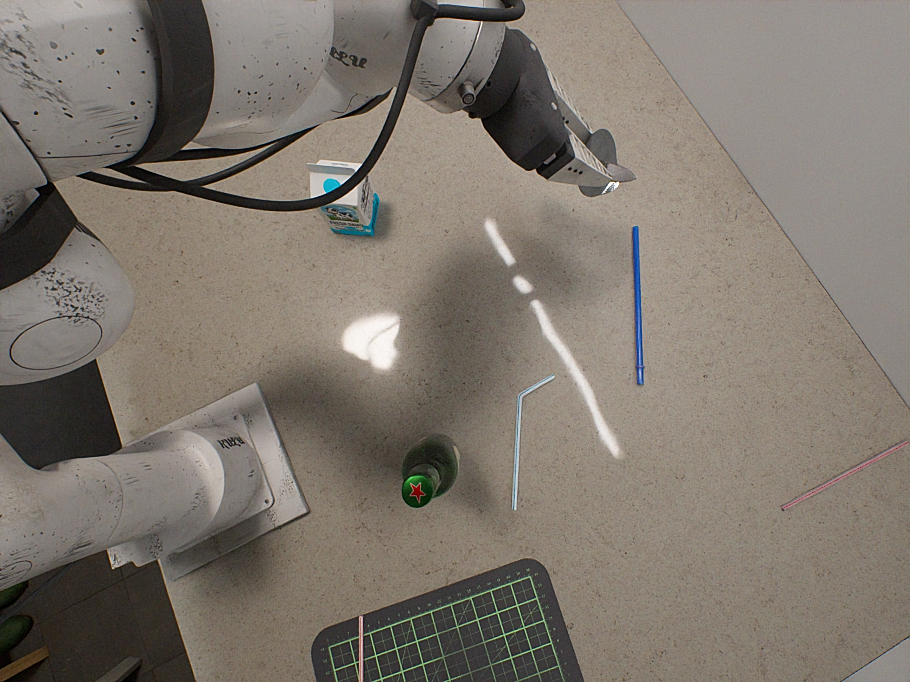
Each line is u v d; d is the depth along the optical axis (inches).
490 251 21.60
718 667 17.46
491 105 10.64
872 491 18.97
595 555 18.44
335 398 19.98
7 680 46.98
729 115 21.65
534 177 22.54
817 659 17.50
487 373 20.22
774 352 20.40
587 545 18.53
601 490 19.03
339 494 19.03
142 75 4.93
